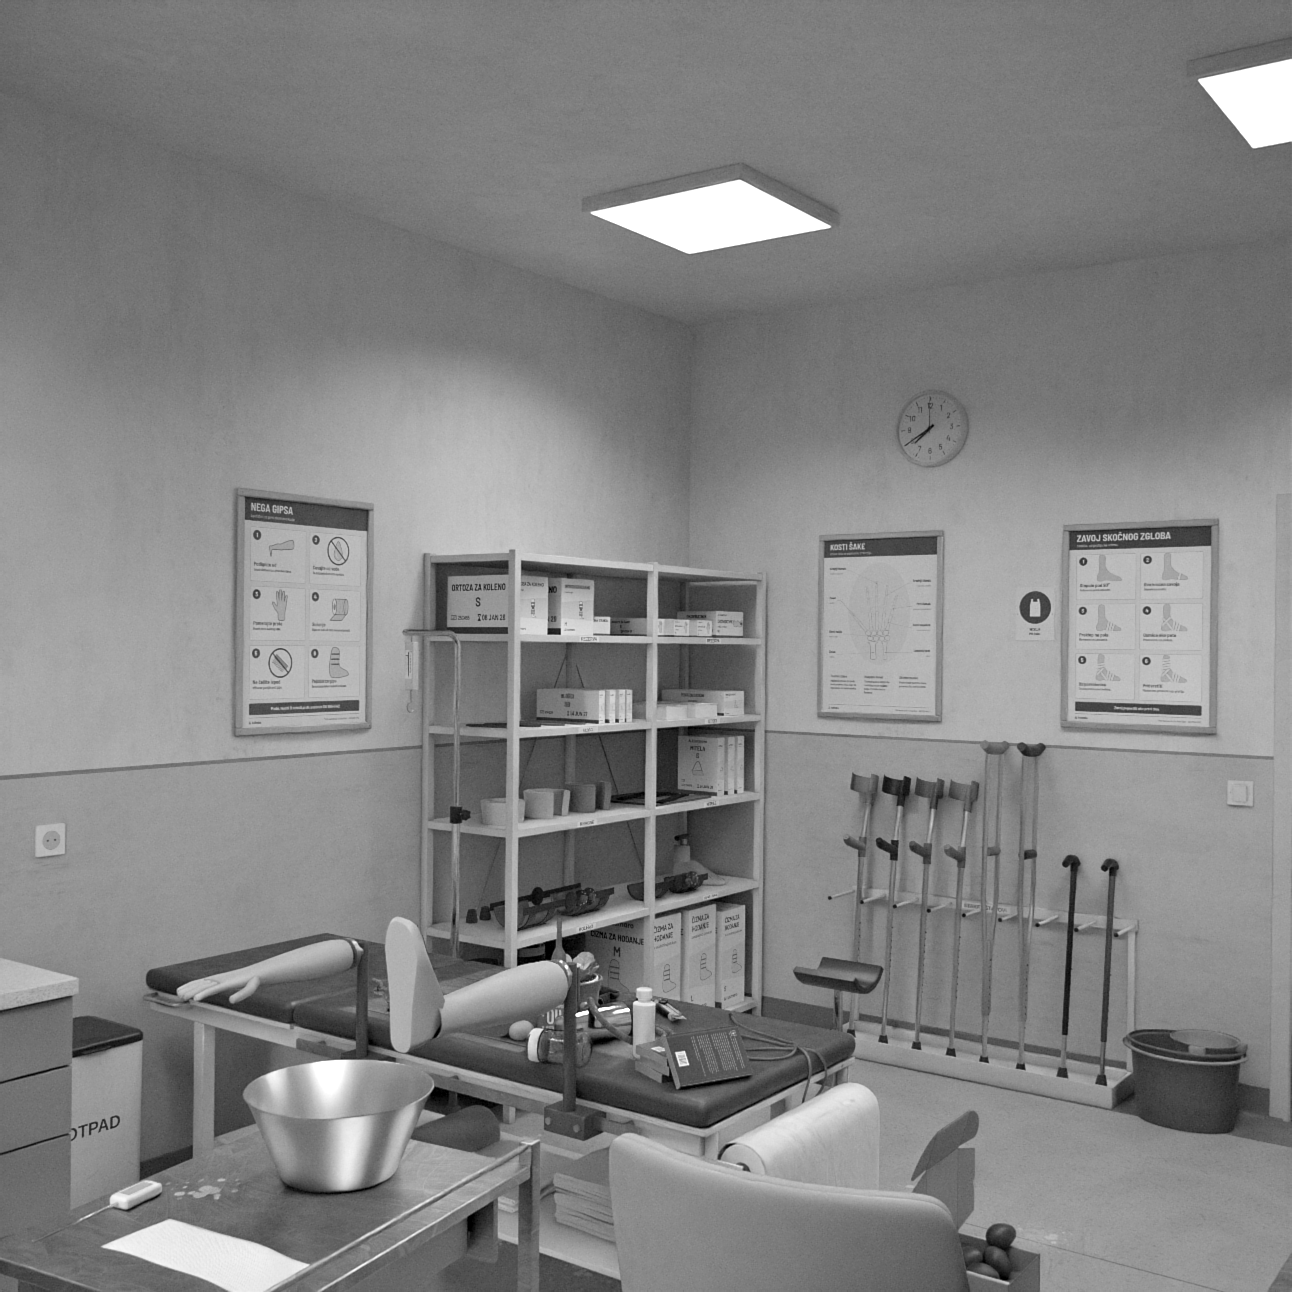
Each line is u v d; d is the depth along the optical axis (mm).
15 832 3683
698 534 6179
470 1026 2664
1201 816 4924
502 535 5212
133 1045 3621
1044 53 3328
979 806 5406
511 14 3152
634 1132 2865
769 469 5967
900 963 5598
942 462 5475
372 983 3762
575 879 5581
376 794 4714
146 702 3997
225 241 4201
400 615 4796
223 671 4210
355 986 3719
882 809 5648
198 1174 1973
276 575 4359
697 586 6181
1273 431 4792
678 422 6132
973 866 5419
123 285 3925
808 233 4800
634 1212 1516
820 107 3676
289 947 4169
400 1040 2553
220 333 4189
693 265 5221
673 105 3673
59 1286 1650
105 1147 3561
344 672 4588
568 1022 2935
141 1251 1721
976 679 5416
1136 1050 4728
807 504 5858
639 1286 1537
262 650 4319
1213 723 4887
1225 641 4880
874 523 5676
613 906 5304
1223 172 4143
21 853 3697
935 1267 1359
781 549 5930
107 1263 1689
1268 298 4803
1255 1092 4812
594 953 5521
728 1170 1425
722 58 3376
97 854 3877
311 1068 2095
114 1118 3580
